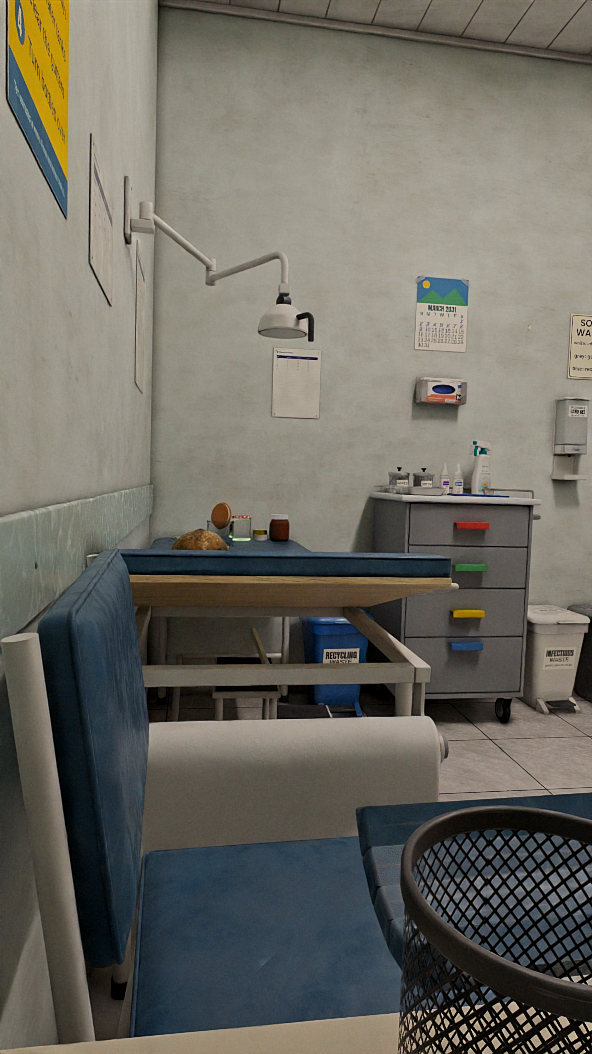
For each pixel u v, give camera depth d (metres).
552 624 2.820
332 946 0.681
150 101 2.410
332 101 2.847
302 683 1.142
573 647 2.864
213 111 2.777
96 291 1.213
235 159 2.804
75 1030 0.425
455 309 2.991
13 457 0.678
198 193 2.792
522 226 3.013
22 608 0.671
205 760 0.999
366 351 2.947
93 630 0.458
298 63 2.814
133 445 2.024
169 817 0.994
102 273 1.255
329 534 2.982
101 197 1.221
